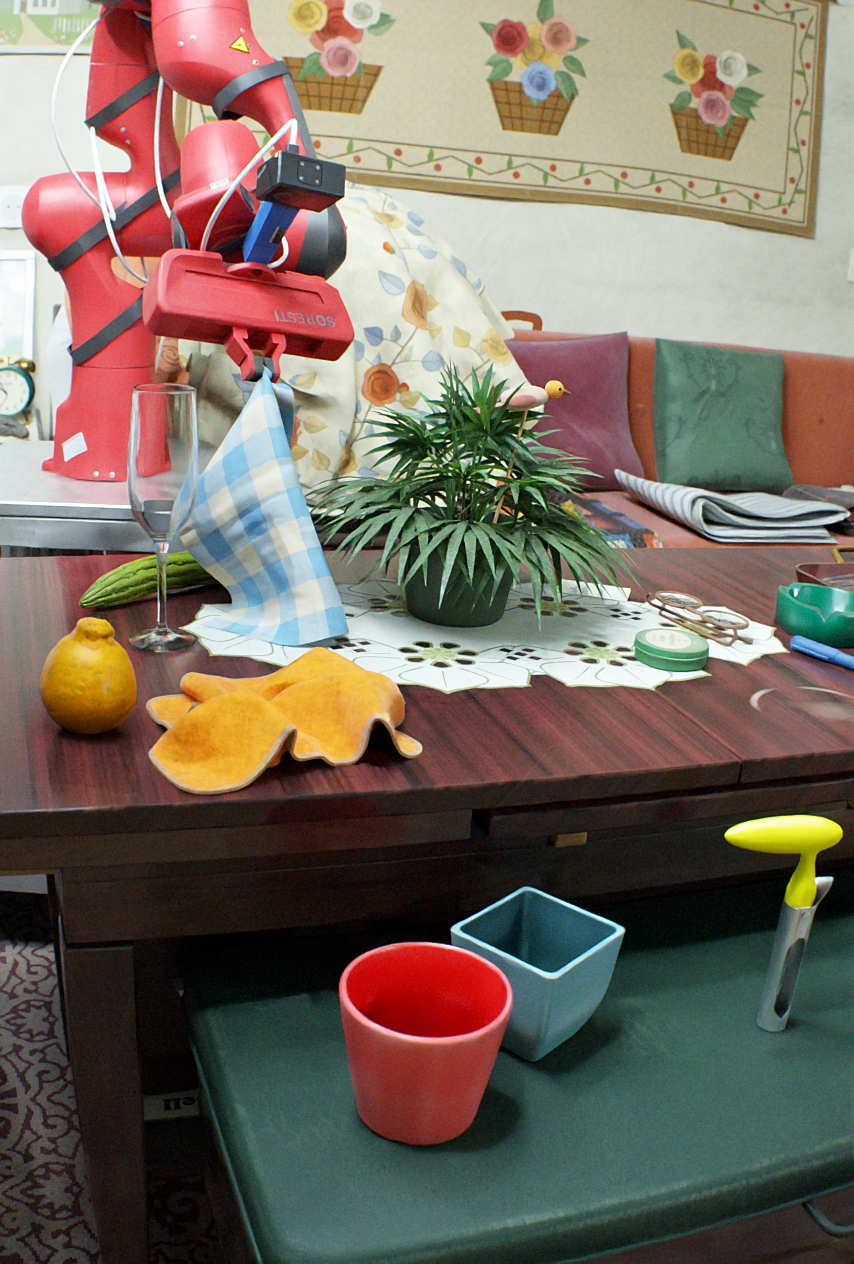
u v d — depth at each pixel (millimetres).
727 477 2724
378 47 2498
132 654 1044
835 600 1289
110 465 1566
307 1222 679
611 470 2631
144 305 1099
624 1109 795
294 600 1097
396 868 901
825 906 1073
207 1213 1199
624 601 1299
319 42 2456
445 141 2605
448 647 1124
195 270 1108
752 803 941
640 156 2754
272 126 1286
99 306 1514
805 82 2825
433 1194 709
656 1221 723
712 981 948
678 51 2704
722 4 2698
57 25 2274
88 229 1476
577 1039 868
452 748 911
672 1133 774
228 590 1175
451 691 1020
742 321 2977
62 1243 1124
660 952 989
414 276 1990
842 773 978
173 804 791
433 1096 724
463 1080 726
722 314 2954
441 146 2607
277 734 831
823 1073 836
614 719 988
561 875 950
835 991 937
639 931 1022
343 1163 729
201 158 1177
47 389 2513
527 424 2146
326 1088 799
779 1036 878
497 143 2636
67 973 843
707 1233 750
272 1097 788
